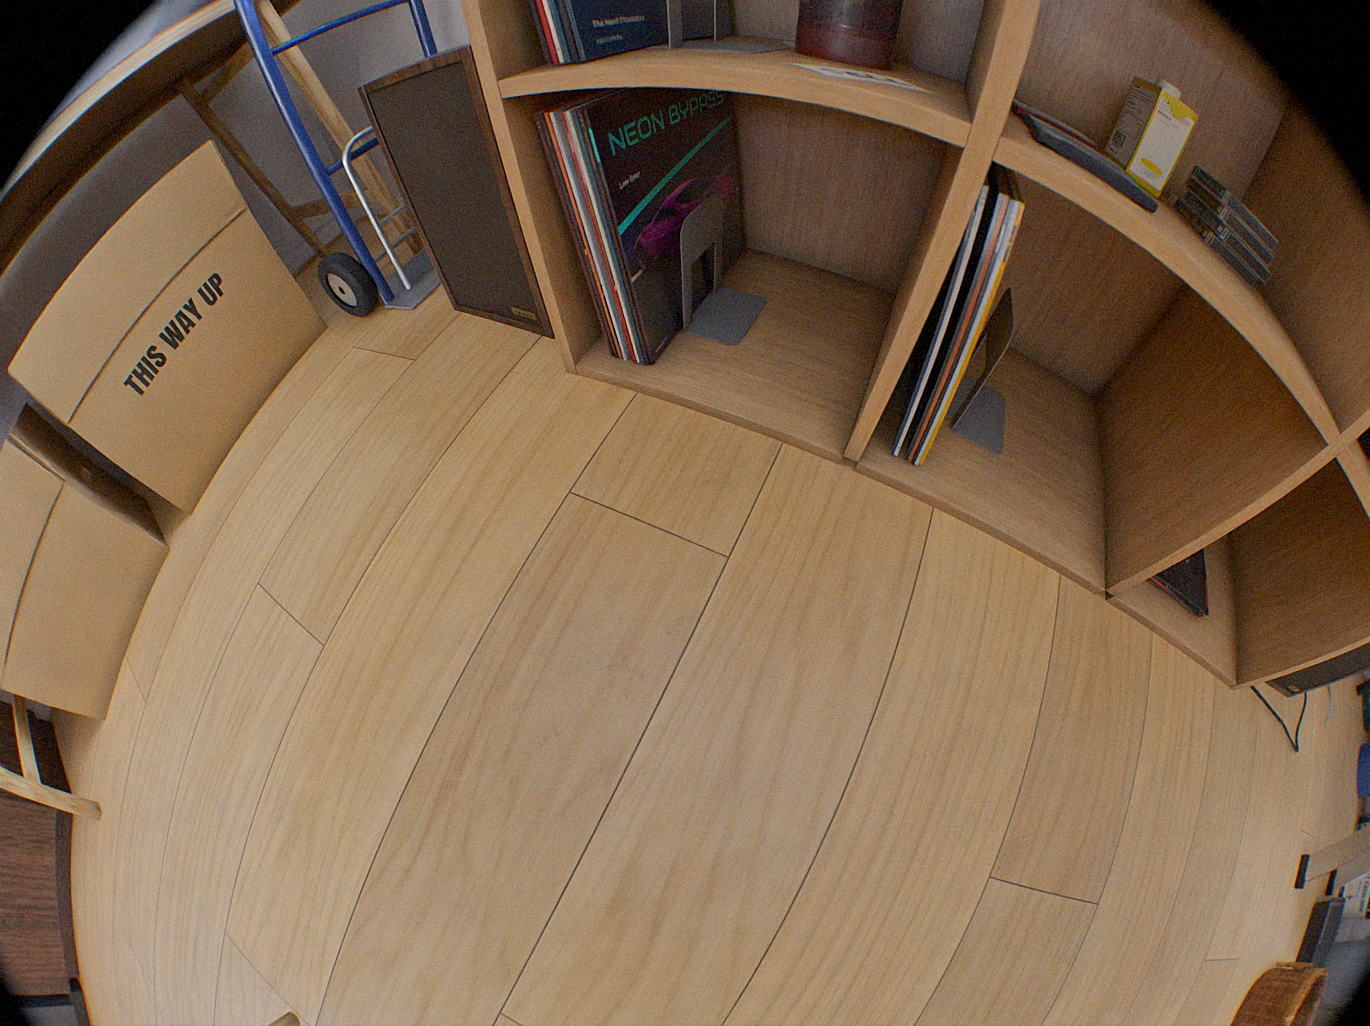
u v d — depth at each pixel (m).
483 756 0.401
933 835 0.361
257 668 0.434
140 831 0.333
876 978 0.314
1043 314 0.476
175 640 0.449
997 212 0.202
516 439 0.527
